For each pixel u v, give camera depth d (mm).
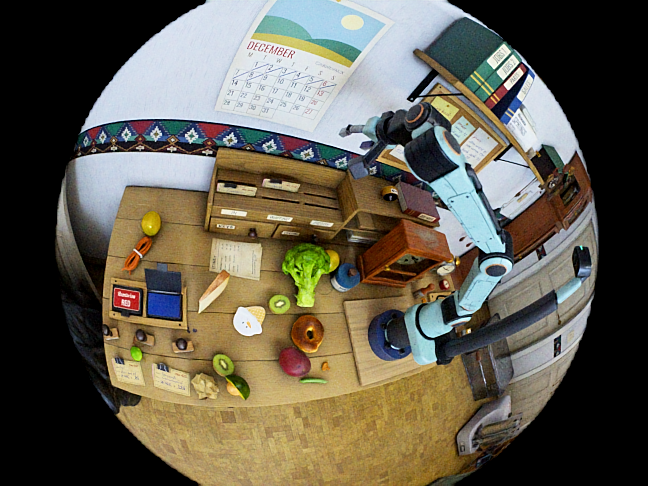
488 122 652
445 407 1635
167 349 507
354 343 750
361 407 1387
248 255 749
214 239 719
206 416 970
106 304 452
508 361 1781
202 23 272
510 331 453
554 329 1575
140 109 423
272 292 732
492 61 276
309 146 710
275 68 458
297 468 985
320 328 714
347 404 1364
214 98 495
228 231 729
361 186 792
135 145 520
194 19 242
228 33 336
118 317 457
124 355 422
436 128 229
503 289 2307
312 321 711
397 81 532
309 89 529
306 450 1089
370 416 1374
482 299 459
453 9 242
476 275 398
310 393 627
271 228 756
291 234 803
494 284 396
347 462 1118
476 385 1816
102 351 461
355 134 692
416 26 361
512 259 317
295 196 766
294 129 645
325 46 423
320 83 517
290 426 1149
